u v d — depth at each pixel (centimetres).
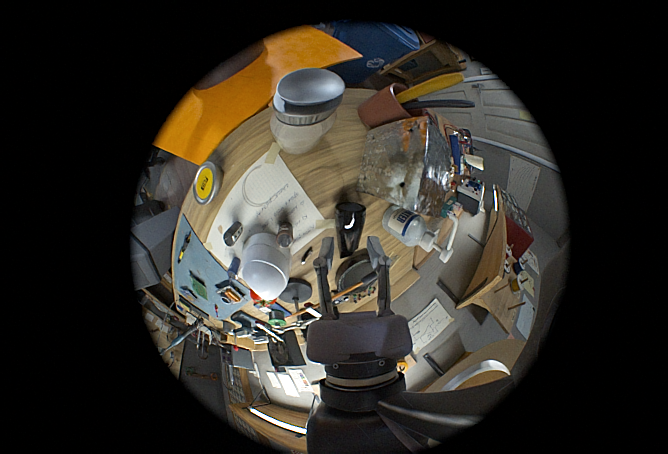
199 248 5.7
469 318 17.2
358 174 15.2
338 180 14.5
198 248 5.5
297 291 19.4
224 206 7.7
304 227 15.9
